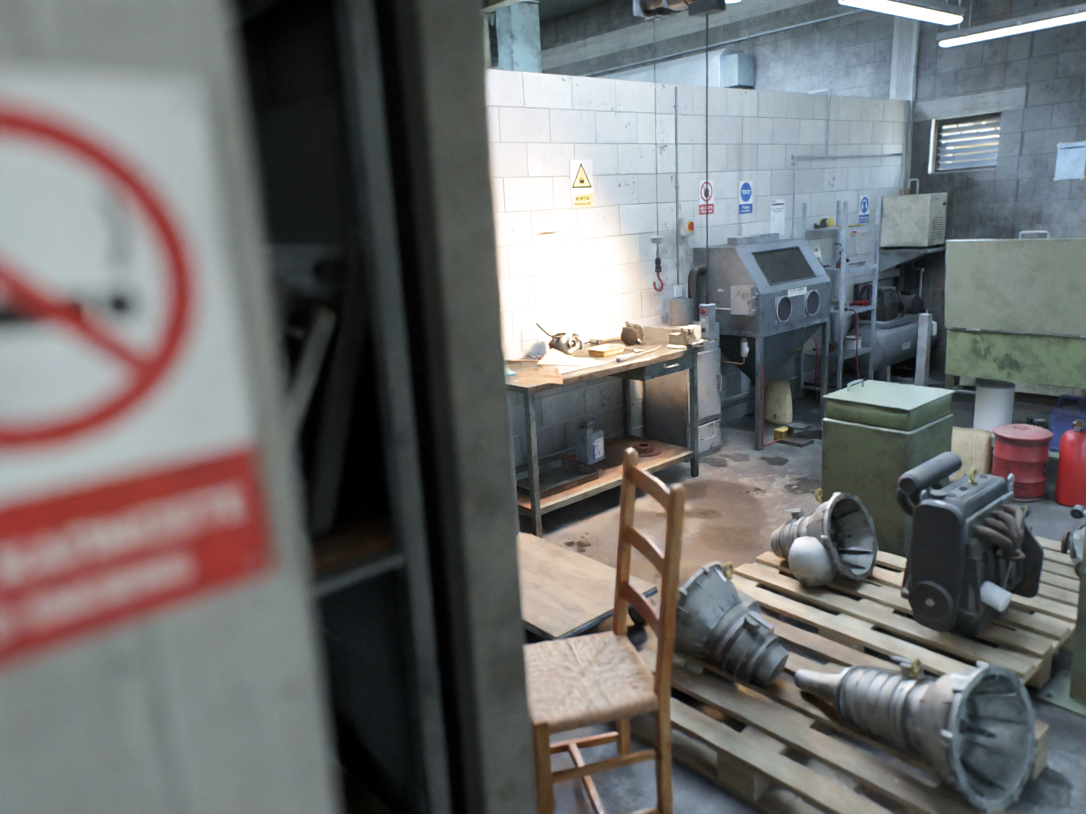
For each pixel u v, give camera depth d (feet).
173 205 1.410
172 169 1.401
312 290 4.165
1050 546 12.522
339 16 3.415
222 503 1.541
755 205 21.471
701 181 19.860
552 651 8.367
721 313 19.475
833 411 13.133
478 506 4.178
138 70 1.360
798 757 8.854
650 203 18.810
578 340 16.902
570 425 18.118
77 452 1.368
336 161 4.113
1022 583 10.634
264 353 1.566
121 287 1.375
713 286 19.497
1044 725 8.483
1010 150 24.185
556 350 16.356
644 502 16.492
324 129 4.138
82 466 1.376
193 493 1.502
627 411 18.915
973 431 16.234
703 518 15.504
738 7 29.857
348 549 3.865
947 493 9.984
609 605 11.067
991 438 17.293
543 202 16.672
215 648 1.588
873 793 8.296
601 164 17.597
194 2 1.402
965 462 16.348
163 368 1.437
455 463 4.040
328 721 5.751
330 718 5.711
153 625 1.504
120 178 1.352
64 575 1.383
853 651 9.951
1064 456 15.058
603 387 18.644
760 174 21.418
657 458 17.269
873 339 23.912
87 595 1.411
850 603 11.095
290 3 4.133
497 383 4.144
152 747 1.537
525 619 10.819
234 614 1.603
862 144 24.547
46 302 1.308
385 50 3.587
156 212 1.394
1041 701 9.628
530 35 23.577
